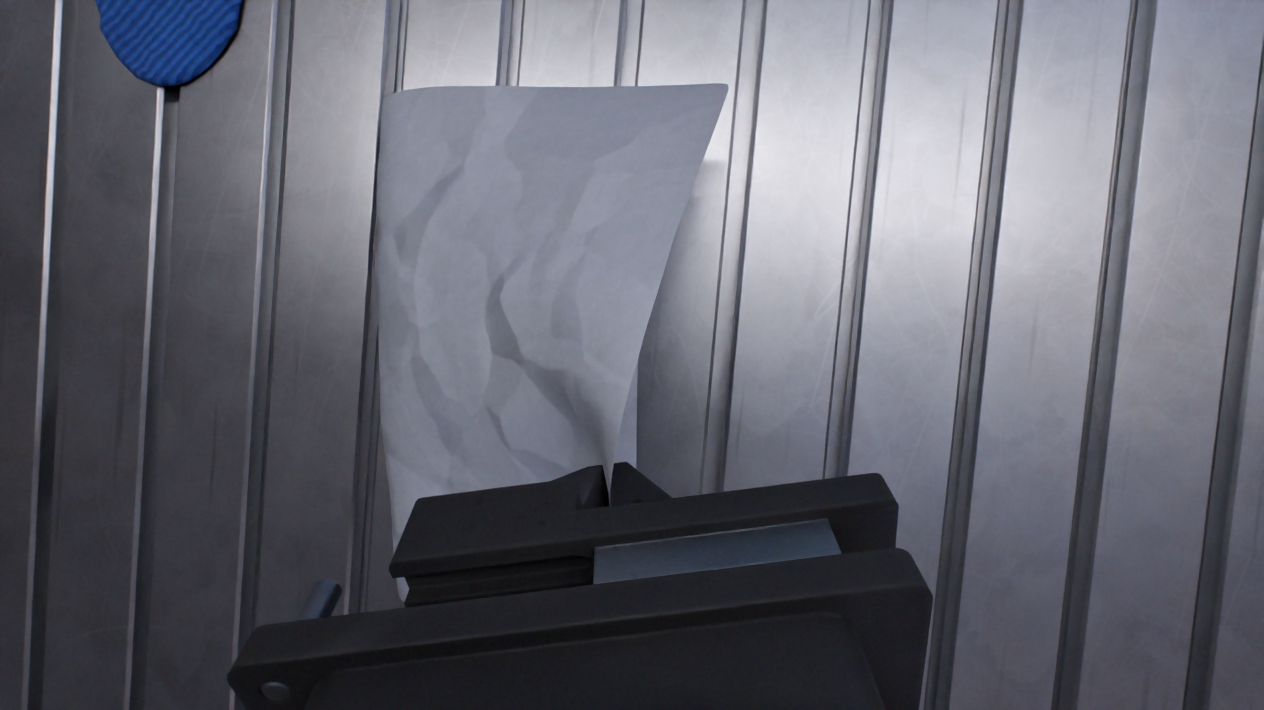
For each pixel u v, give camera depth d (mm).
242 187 297
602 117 228
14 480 310
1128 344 270
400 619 97
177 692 307
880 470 280
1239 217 265
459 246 222
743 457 284
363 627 96
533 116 238
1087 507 279
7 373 309
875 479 110
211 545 304
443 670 92
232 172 297
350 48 291
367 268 294
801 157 278
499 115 244
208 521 303
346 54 291
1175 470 271
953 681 280
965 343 287
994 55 282
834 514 106
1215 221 266
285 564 301
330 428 297
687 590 94
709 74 280
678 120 217
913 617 94
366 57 291
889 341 278
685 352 284
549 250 194
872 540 109
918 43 273
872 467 280
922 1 272
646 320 162
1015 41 271
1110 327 275
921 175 274
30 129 304
